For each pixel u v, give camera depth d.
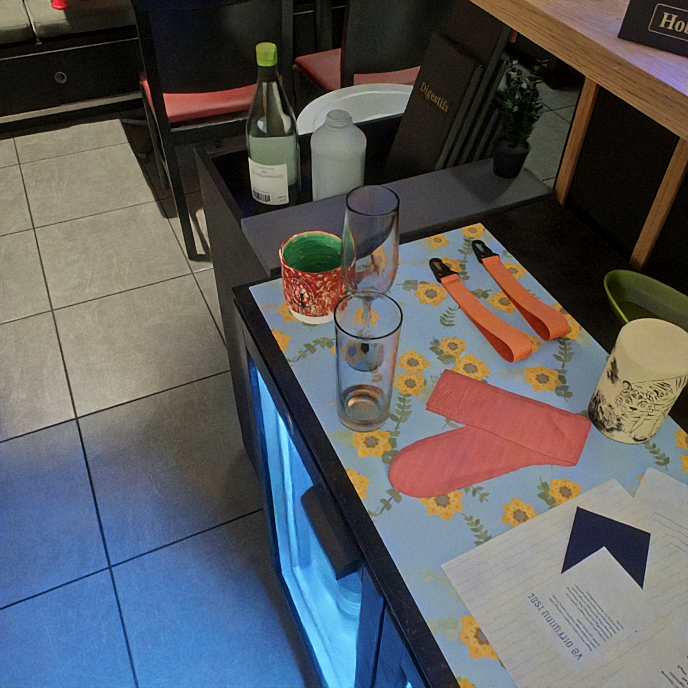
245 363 0.947
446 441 0.707
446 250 0.936
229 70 1.963
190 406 1.880
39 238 2.393
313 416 0.733
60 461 1.749
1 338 2.051
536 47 3.240
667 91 0.692
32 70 2.730
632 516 0.653
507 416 0.725
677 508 0.660
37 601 1.495
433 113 1.088
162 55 1.892
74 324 2.097
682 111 0.682
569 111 3.101
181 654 1.422
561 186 1.039
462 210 1.003
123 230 2.432
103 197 2.573
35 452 1.767
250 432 1.588
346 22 1.955
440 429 0.723
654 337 0.661
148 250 2.355
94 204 2.540
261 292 0.870
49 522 1.629
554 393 0.760
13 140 2.855
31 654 1.418
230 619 1.474
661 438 0.719
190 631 1.455
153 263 2.307
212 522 1.635
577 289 0.884
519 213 1.000
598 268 0.914
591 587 0.601
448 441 0.707
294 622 1.363
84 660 1.411
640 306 0.851
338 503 0.674
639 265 0.937
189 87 1.976
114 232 2.423
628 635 0.572
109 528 1.620
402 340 0.814
